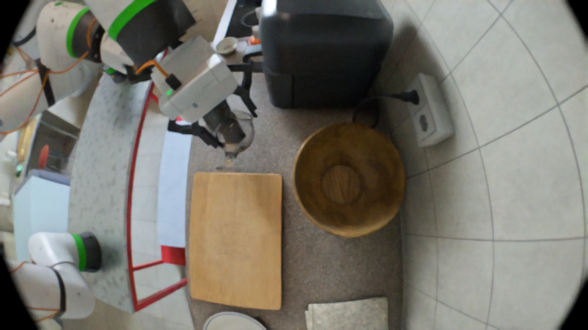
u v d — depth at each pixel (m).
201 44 0.204
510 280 0.133
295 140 0.546
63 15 0.108
